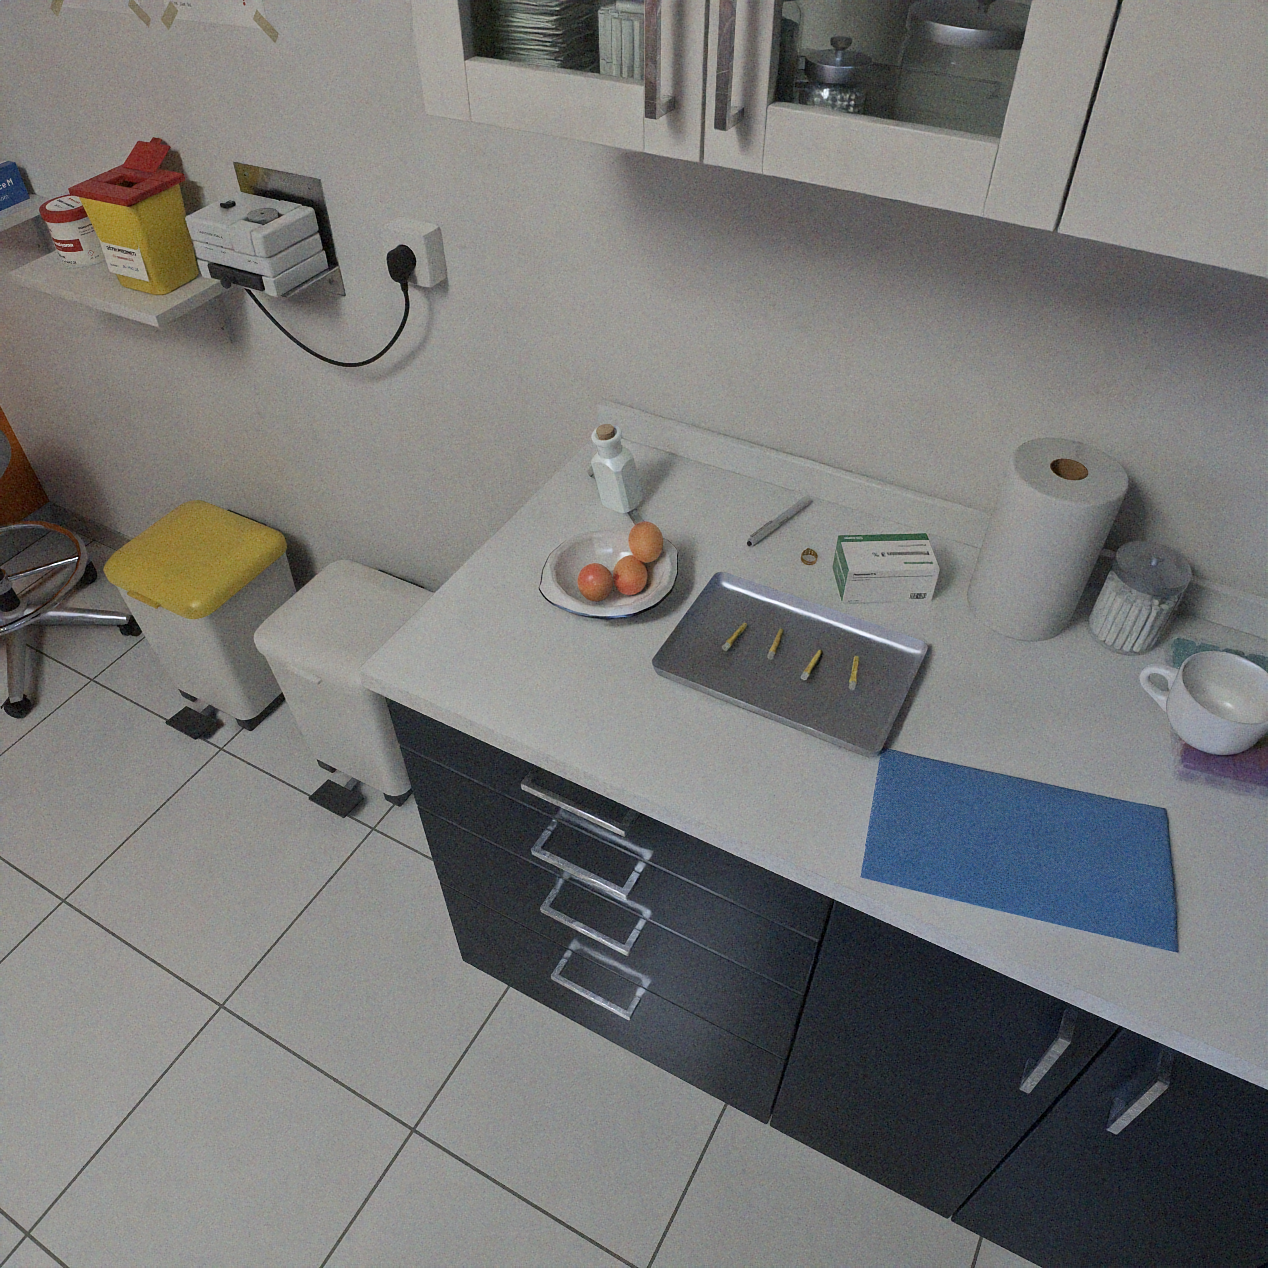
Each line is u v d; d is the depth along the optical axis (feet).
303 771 7.083
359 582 6.381
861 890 3.074
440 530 6.263
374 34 4.165
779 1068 4.465
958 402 3.959
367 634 6.038
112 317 6.545
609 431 4.155
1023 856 3.136
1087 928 2.959
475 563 4.204
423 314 5.111
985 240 3.497
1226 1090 2.946
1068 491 3.413
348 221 4.944
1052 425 3.822
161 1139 5.274
